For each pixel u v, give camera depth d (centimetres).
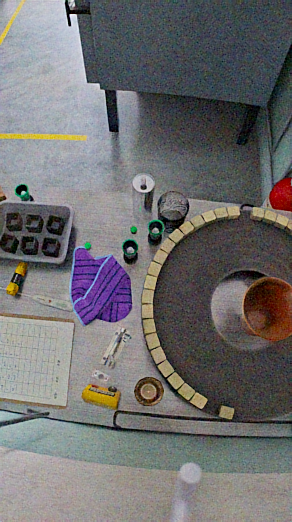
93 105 212.4
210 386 80.6
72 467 38.4
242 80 154.0
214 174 196.0
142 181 86.5
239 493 32.6
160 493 31.6
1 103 214.5
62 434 62.6
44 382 85.4
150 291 85.4
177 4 119.8
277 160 166.4
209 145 202.6
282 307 82.0
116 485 33.1
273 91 173.7
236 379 81.1
